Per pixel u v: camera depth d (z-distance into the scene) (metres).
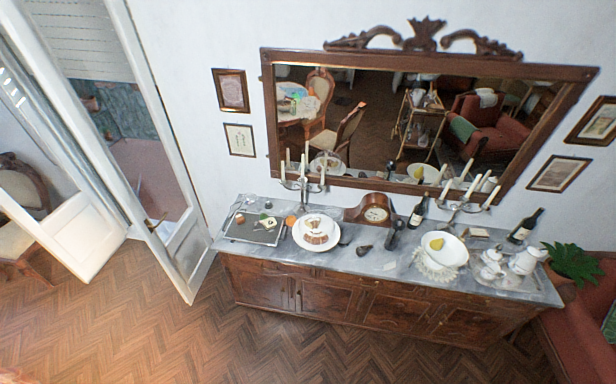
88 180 2.346
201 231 2.325
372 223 1.760
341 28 1.171
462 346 1.984
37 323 2.173
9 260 2.106
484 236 1.704
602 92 1.154
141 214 1.530
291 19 1.182
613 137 1.250
